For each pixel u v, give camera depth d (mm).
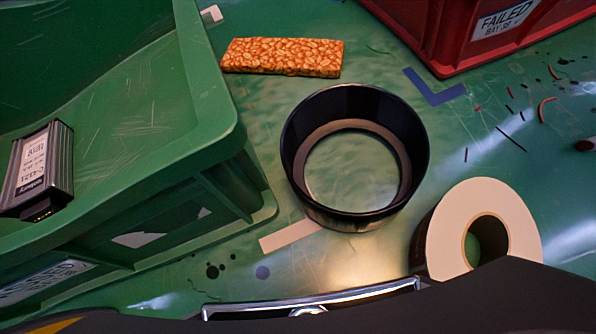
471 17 174
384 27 287
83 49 273
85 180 251
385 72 259
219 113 112
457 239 147
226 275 202
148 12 285
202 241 202
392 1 252
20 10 226
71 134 280
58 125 257
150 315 193
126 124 271
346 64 269
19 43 243
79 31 254
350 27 292
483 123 223
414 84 249
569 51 245
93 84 322
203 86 120
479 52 236
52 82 285
